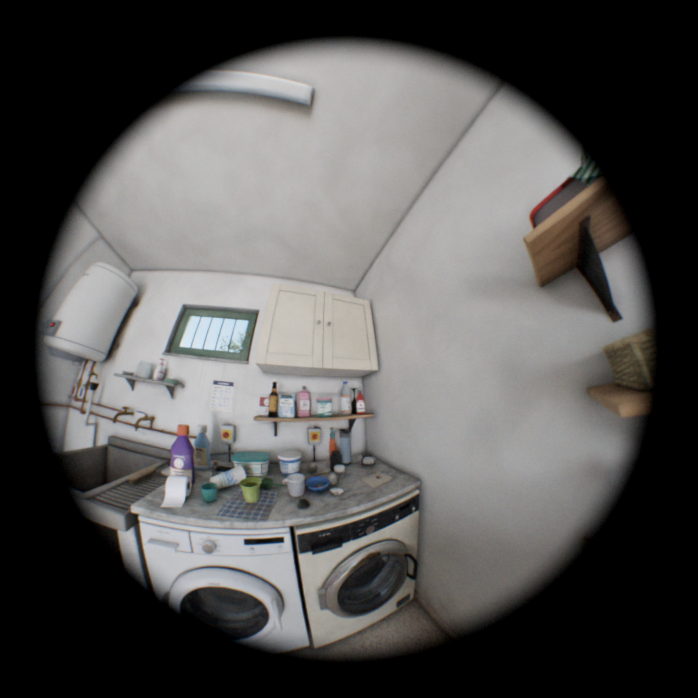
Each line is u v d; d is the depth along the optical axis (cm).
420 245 70.0
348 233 96.7
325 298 108.2
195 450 52.0
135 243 50.2
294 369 91.0
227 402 83.7
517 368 29.1
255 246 96.8
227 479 43.0
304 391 99.2
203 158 30.3
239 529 25.6
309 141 38.0
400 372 83.5
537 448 19.1
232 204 61.1
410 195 66.2
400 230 86.7
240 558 20.1
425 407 62.8
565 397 15.9
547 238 11.1
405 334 82.2
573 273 13.5
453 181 41.7
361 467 78.1
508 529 15.8
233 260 104.1
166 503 19.8
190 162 28.9
